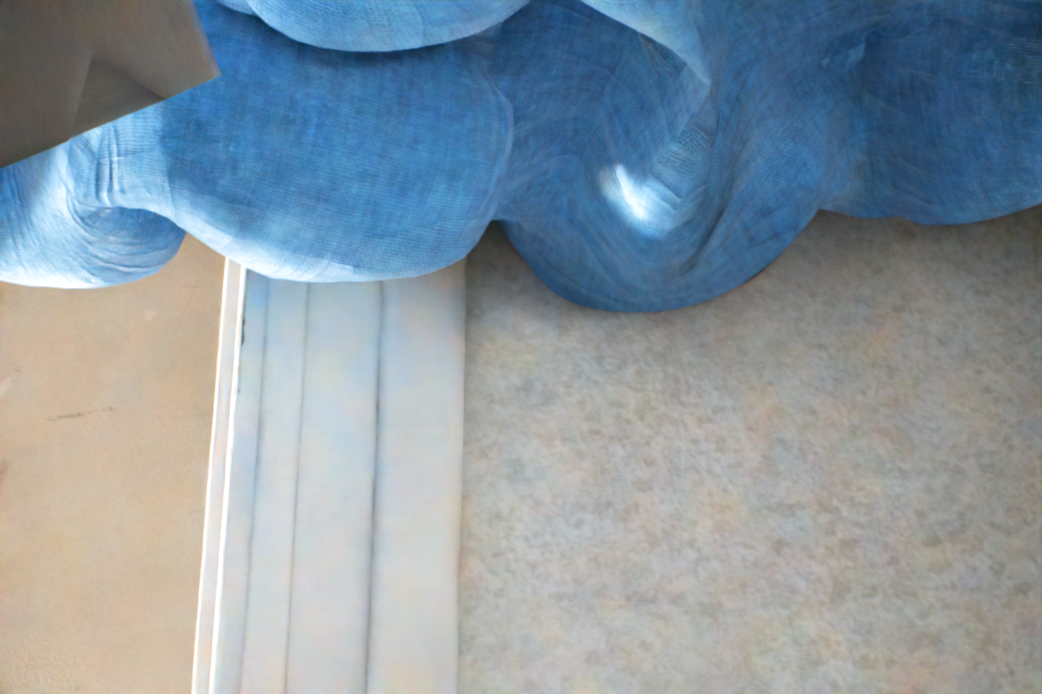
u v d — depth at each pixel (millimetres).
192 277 2181
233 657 681
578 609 712
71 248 713
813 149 721
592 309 765
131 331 2146
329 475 713
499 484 730
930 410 759
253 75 648
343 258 670
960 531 739
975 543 737
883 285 781
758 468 742
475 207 674
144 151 650
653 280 717
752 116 709
